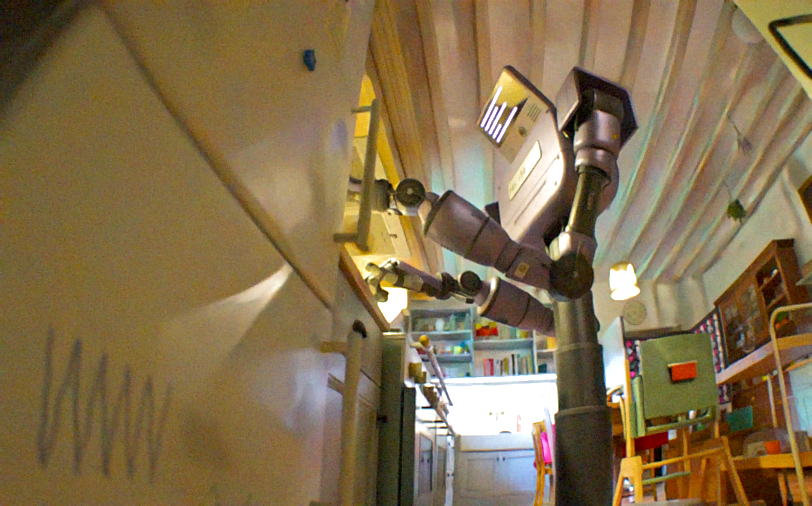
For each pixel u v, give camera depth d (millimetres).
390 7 1438
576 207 1112
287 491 484
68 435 187
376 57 1571
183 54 325
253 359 446
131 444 244
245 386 423
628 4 2168
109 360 239
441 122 3185
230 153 418
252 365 442
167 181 317
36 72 174
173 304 320
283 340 525
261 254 481
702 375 1445
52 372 185
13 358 158
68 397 194
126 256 267
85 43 206
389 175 2131
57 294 197
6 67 196
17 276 166
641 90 2791
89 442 203
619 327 3960
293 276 568
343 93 826
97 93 227
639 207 4112
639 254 4982
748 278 3704
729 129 2945
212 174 385
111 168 250
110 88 240
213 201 387
